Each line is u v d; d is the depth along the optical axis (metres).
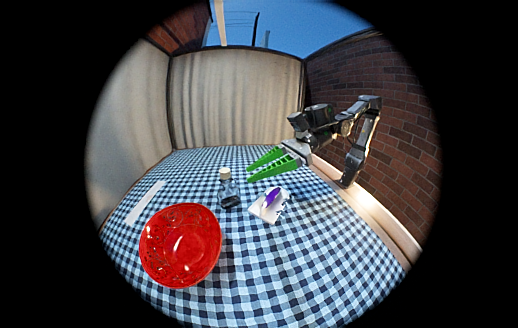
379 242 0.133
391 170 0.464
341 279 0.093
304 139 0.222
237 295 0.086
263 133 0.849
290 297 0.084
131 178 0.252
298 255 0.164
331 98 1.015
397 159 0.404
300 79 0.674
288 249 0.179
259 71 0.587
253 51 0.486
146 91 0.258
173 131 0.630
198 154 0.619
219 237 0.147
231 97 0.655
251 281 0.115
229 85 0.601
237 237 0.200
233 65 0.525
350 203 0.297
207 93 0.584
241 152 0.684
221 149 0.722
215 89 0.589
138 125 0.281
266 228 0.229
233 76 0.572
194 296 0.062
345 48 0.477
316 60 0.989
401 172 0.368
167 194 0.274
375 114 0.232
